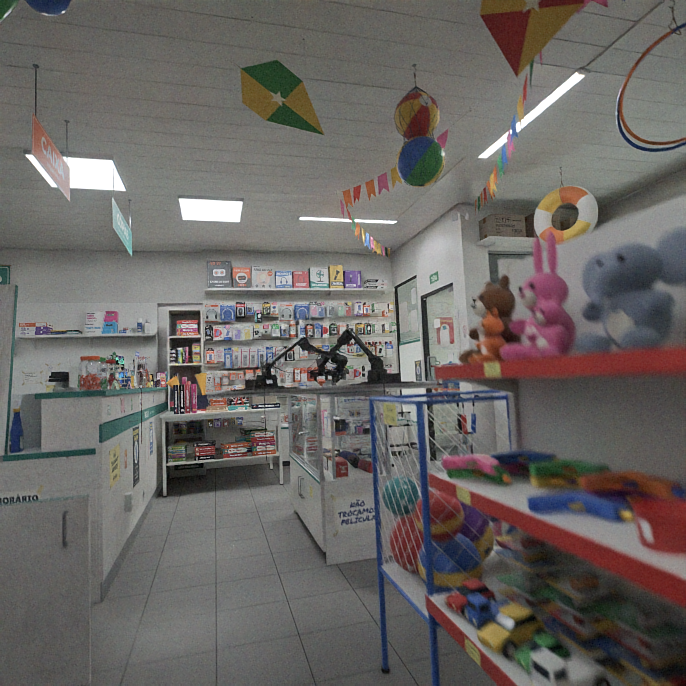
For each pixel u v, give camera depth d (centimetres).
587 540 77.2
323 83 293.8
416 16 242.6
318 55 268.3
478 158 402.1
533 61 256.2
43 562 163.1
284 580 259.9
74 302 608.7
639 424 101.0
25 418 261.7
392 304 683.5
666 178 465.5
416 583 161.1
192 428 581.0
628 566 69.6
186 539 337.3
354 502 286.2
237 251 651.3
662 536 70.1
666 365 67.3
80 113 313.5
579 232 413.9
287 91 236.2
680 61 288.8
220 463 623.6
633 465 102.7
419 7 236.7
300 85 230.2
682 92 322.0
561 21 192.6
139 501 363.9
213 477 558.5
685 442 91.2
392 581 165.0
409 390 663.3
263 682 172.4
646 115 349.5
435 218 558.1
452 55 273.6
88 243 591.0
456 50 269.5
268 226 558.6
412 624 207.7
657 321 83.0
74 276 611.3
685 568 65.3
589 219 408.8
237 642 199.9
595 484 96.9
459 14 242.6
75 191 435.4
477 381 137.8
